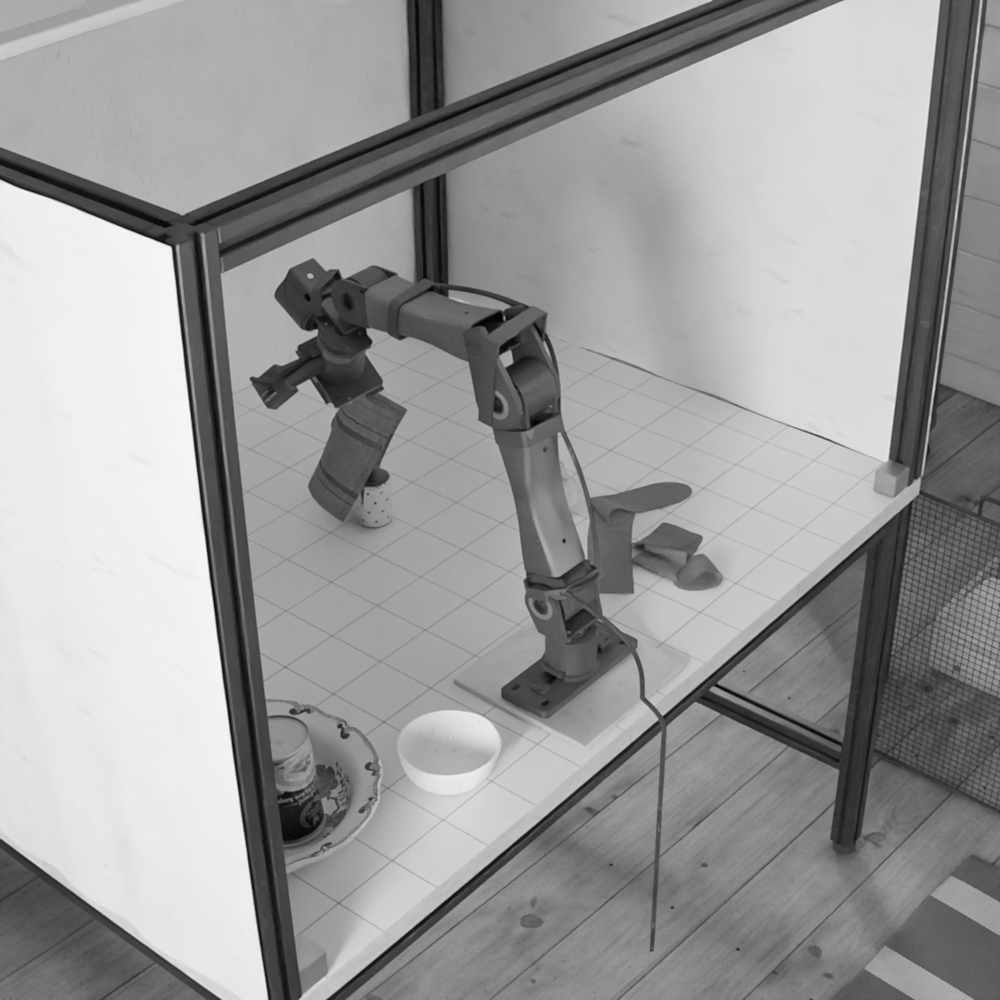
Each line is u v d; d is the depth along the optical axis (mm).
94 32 2335
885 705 3352
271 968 1698
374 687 2189
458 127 1491
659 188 2709
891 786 3157
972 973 2767
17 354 1481
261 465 2625
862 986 2741
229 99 2580
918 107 2364
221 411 1379
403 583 2377
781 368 2710
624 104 2684
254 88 2614
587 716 2135
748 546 2463
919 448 2586
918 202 2380
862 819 2990
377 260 2984
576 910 2891
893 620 3070
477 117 1507
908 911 2893
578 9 2654
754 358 2735
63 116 2342
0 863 2944
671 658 2234
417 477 2603
